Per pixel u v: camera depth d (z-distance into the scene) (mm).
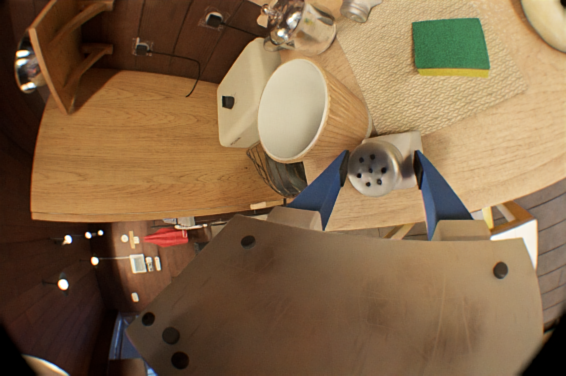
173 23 426
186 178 590
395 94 186
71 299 856
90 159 401
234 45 583
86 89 415
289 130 233
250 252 66
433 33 123
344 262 53
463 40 100
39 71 175
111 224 2345
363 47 214
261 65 457
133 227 2585
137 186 483
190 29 469
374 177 121
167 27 432
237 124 510
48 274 629
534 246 69
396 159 109
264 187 771
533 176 71
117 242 2318
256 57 460
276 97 216
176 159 586
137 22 369
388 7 175
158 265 2612
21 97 280
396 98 186
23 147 549
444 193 73
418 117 167
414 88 167
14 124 346
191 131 645
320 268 53
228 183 680
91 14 225
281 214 92
